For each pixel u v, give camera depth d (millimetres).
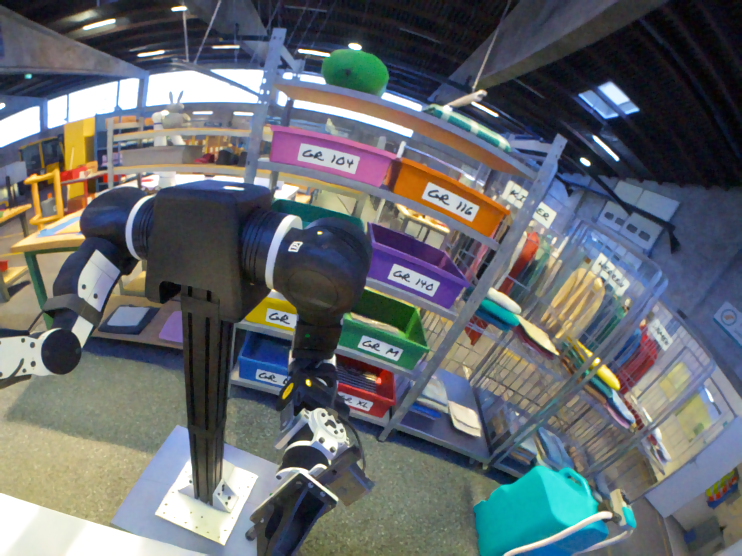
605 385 1034
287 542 273
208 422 617
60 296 301
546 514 1138
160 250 296
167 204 242
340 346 1346
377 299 1444
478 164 9006
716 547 1978
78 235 970
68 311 314
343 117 8878
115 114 2106
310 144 601
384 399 1548
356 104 468
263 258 287
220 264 298
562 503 1085
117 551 421
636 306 566
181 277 324
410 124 520
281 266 288
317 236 259
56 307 300
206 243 278
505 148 380
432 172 581
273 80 362
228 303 341
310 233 263
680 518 2527
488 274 828
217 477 823
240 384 1655
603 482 1741
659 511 2485
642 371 1285
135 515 874
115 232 288
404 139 9274
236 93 7892
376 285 1030
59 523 422
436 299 1023
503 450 1701
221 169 1177
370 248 292
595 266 888
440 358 1226
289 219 264
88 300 316
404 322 1518
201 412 583
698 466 1583
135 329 1632
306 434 366
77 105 6665
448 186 611
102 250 296
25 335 262
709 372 447
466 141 432
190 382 526
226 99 8333
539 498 1193
